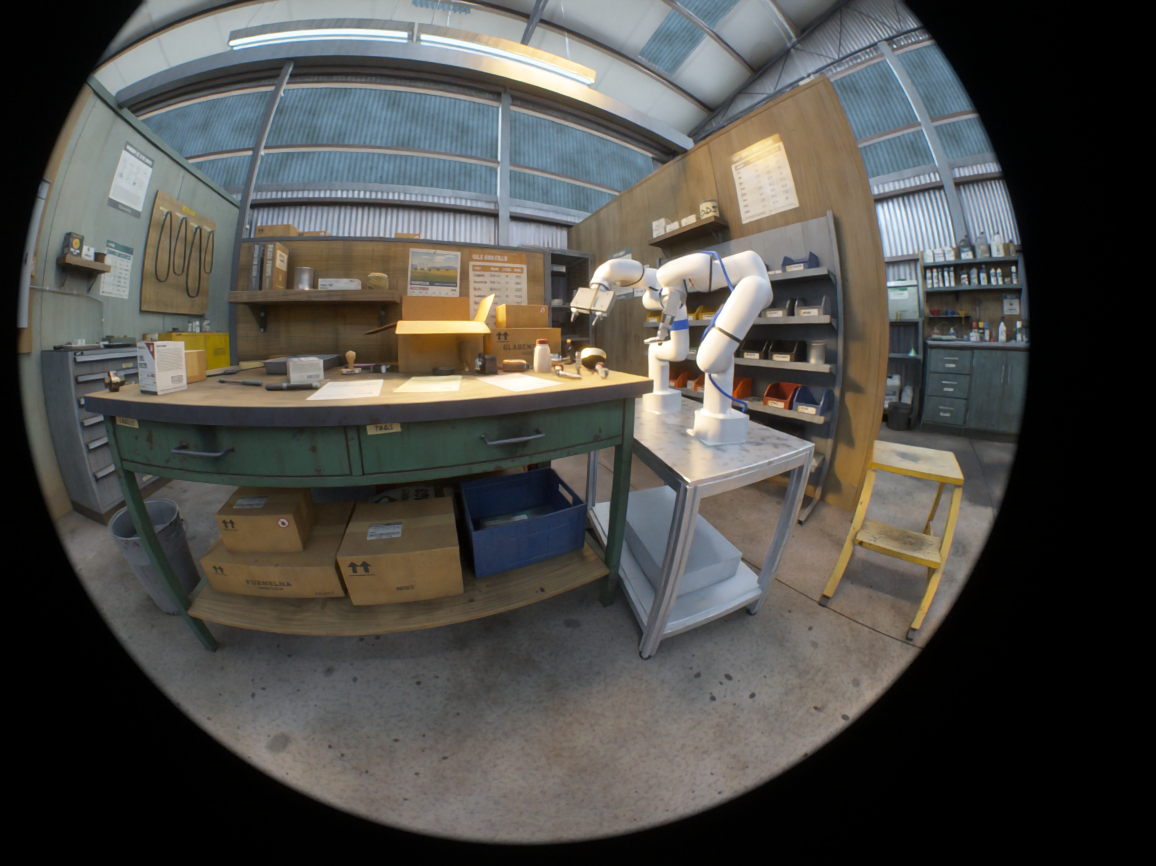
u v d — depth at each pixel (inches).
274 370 27.78
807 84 33.27
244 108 87.01
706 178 67.74
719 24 86.39
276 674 11.77
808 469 20.39
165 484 33.86
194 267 62.29
